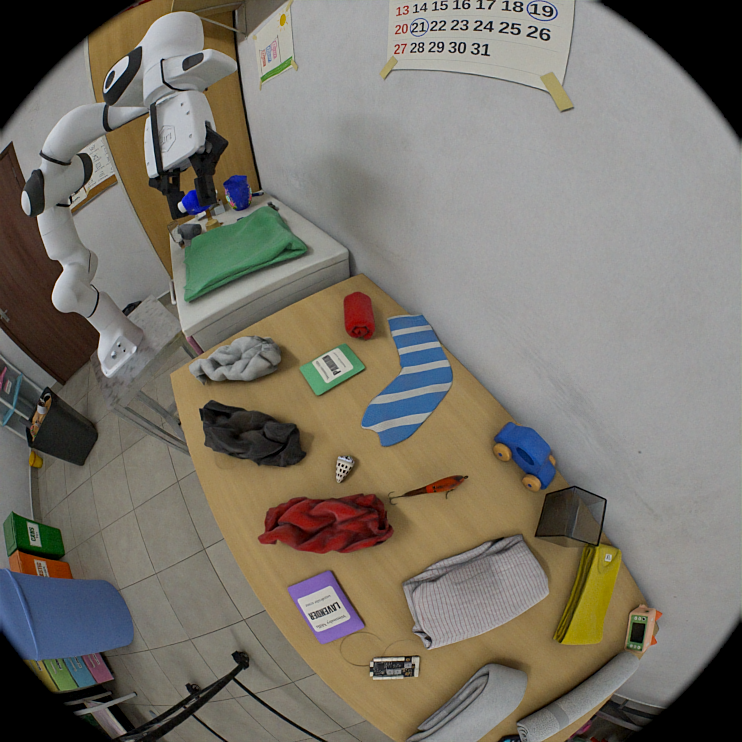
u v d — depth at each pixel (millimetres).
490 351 413
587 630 183
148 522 982
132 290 1527
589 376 263
